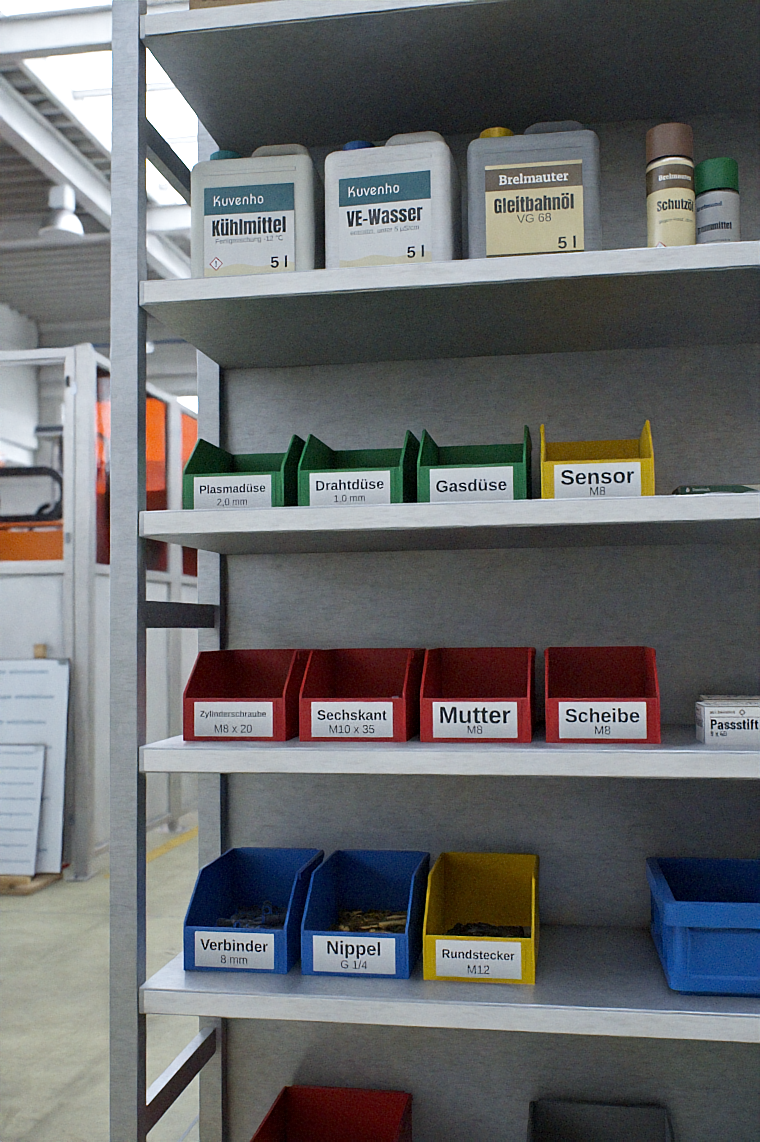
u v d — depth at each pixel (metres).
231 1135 1.849
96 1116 2.280
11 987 3.118
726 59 1.627
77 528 4.570
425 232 1.597
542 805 1.791
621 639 1.784
